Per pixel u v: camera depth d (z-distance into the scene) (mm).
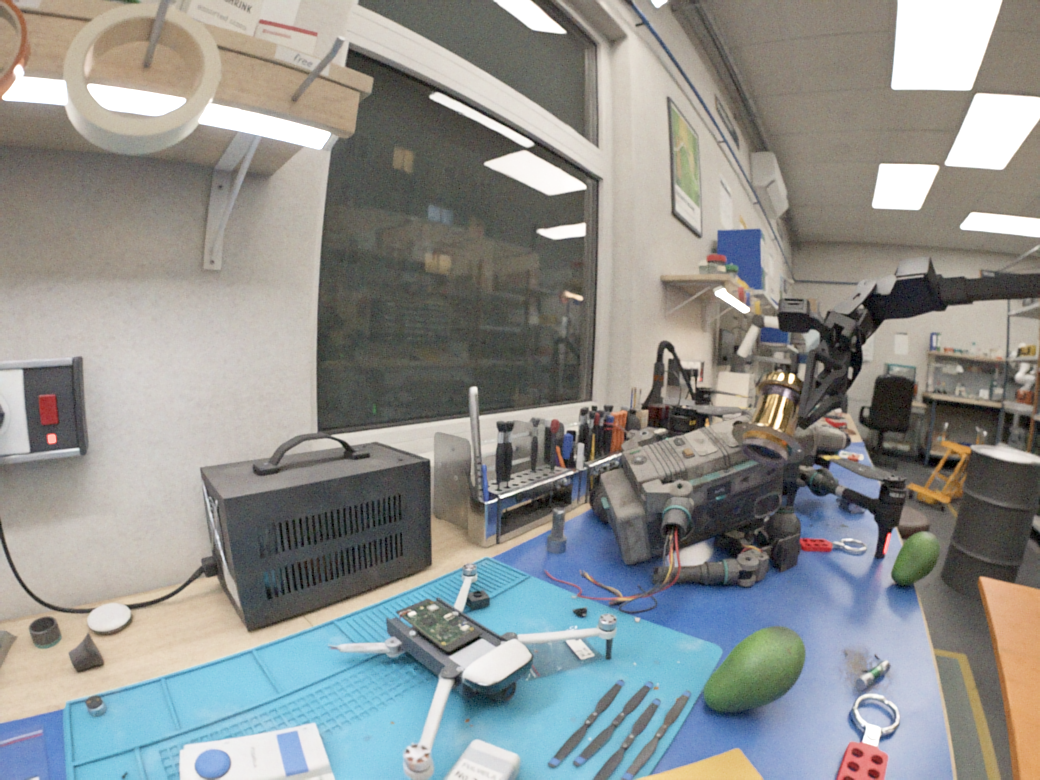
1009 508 1232
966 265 3728
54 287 301
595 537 698
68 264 310
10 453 253
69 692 216
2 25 90
